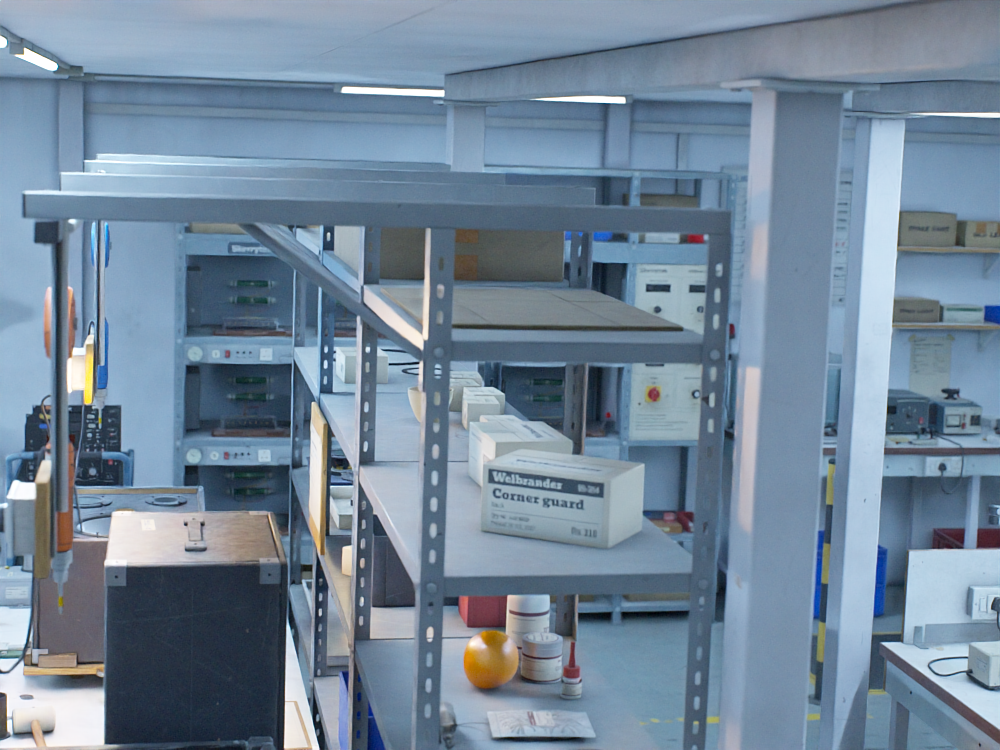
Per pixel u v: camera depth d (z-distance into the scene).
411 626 3.427
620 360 2.467
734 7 2.054
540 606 3.215
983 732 4.140
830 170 2.355
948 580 4.704
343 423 3.694
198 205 2.330
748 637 2.426
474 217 2.400
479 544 2.659
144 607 2.946
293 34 3.034
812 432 2.402
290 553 5.012
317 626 4.180
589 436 7.560
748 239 2.430
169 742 2.985
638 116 7.928
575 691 3.014
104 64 5.172
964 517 8.496
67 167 7.440
